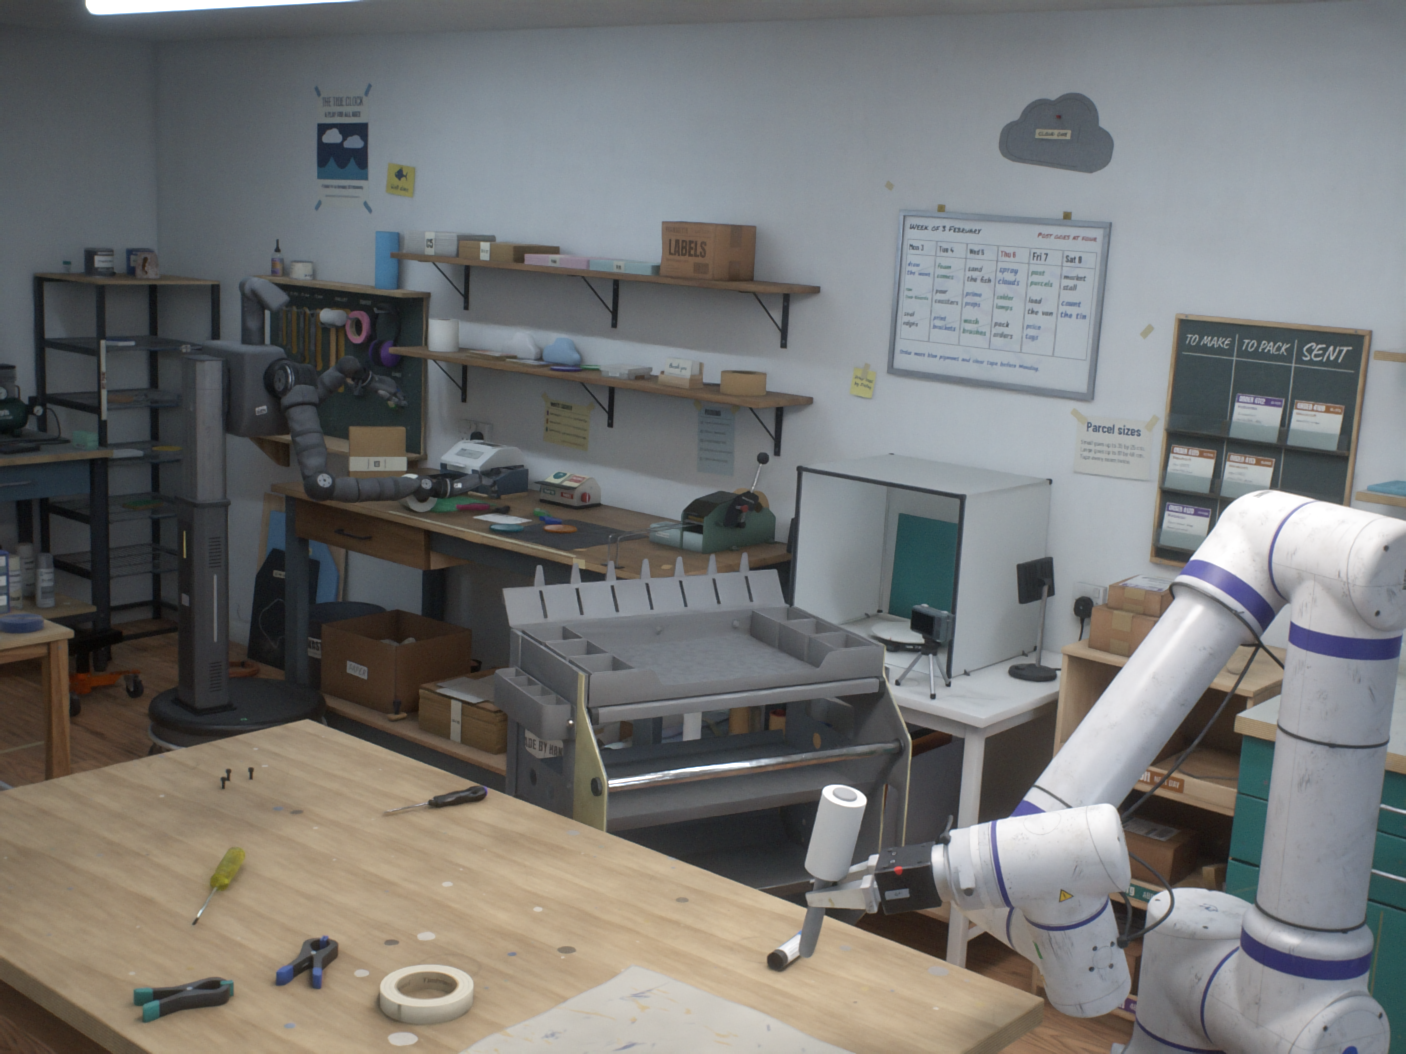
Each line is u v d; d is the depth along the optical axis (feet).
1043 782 6.900
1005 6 13.803
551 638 11.041
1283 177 12.869
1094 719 6.934
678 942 7.708
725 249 15.730
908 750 10.804
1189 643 6.920
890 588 15.448
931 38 14.716
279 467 21.626
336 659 18.210
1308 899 6.824
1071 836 6.177
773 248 16.095
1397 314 12.441
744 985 7.319
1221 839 13.724
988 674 13.722
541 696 10.229
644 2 14.868
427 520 16.477
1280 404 13.021
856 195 15.412
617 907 8.053
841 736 11.481
